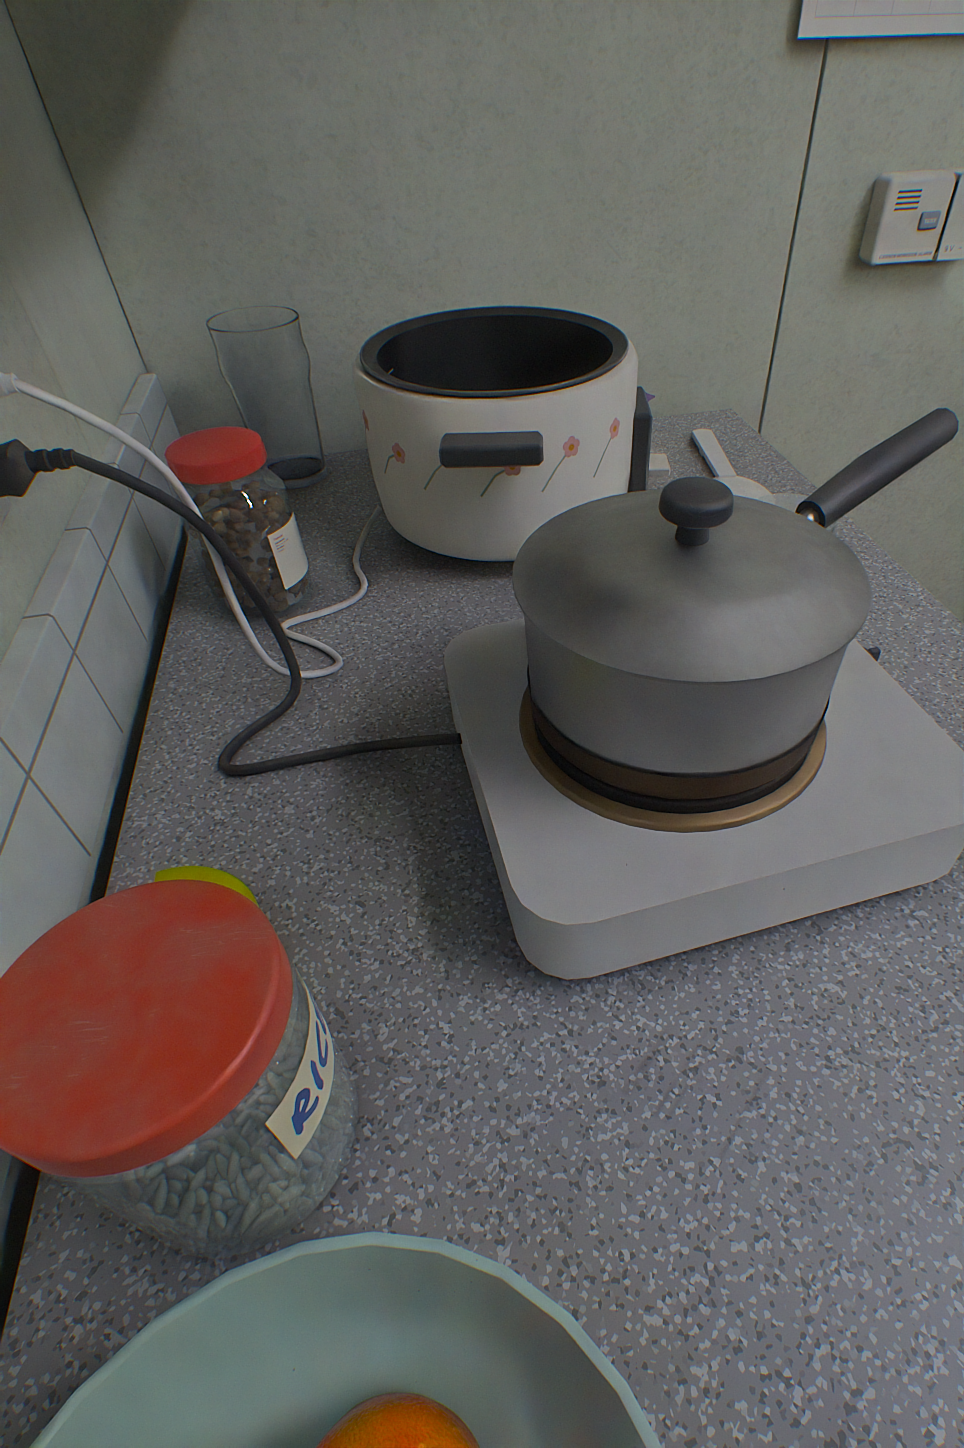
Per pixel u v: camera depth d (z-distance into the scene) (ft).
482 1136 1.060
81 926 0.830
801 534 1.181
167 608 2.287
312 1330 0.835
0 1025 0.750
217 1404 0.801
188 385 2.556
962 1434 0.833
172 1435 0.778
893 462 1.382
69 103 2.024
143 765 1.598
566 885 1.118
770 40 2.279
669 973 1.235
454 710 1.525
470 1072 1.124
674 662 0.992
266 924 0.830
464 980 1.231
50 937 0.821
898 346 3.054
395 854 1.418
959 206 2.632
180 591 2.082
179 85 2.049
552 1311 0.755
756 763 1.134
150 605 1.973
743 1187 1.010
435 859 1.408
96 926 0.830
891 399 3.212
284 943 1.286
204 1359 0.791
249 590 1.560
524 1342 0.794
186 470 1.677
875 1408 0.849
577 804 1.232
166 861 1.415
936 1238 0.965
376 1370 0.831
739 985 1.218
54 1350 0.897
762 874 1.127
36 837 1.245
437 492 1.910
